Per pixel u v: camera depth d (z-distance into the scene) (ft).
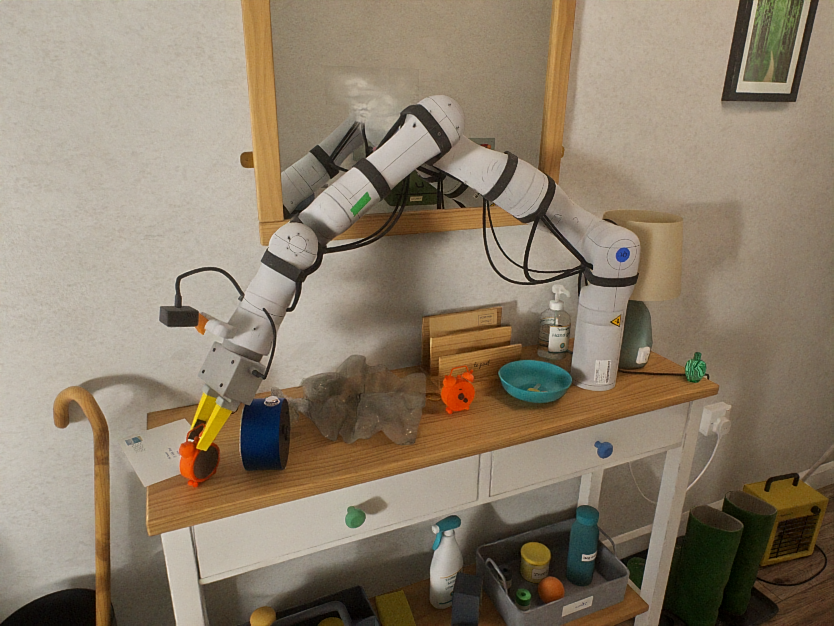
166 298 3.356
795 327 5.922
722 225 5.013
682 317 5.186
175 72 3.012
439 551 4.436
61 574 3.635
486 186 3.360
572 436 3.616
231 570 2.932
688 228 4.861
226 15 3.022
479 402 3.683
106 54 2.869
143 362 3.420
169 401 3.557
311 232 2.857
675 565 5.125
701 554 4.779
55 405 3.233
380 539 4.598
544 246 4.322
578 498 5.412
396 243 3.829
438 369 3.959
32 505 3.427
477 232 4.051
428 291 4.045
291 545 3.023
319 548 3.111
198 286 3.406
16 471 3.330
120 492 3.618
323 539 3.094
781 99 4.714
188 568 2.810
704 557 4.761
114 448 3.514
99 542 3.237
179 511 2.677
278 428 2.802
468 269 4.119
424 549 4.827
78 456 3.443
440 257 3.996
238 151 3.257
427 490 3.278
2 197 2.886
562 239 3.490
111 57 2.881
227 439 3.246
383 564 4.697
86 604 3.599
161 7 2.898
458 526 4.429
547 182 3.374
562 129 3.967
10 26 2.688
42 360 3.197
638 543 5.948
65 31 2.776
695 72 4.366
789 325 5.870
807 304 5.878
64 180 2.968
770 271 5.474
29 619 3.474
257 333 2.803
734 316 5.474
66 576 3.652
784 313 5.772
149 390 3.487
